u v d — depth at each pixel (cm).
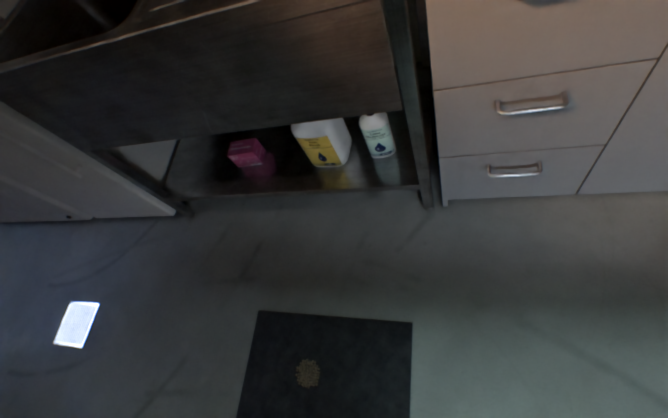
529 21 58.6
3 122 107.8
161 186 158.8
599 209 110.4
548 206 115.9
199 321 141.0
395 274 122.9
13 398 155.4
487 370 101.6
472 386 101.1
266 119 89.1
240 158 136.9
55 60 78.4
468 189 110.9
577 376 94.3
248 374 124.3
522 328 103.3
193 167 152.6
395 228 130.5
